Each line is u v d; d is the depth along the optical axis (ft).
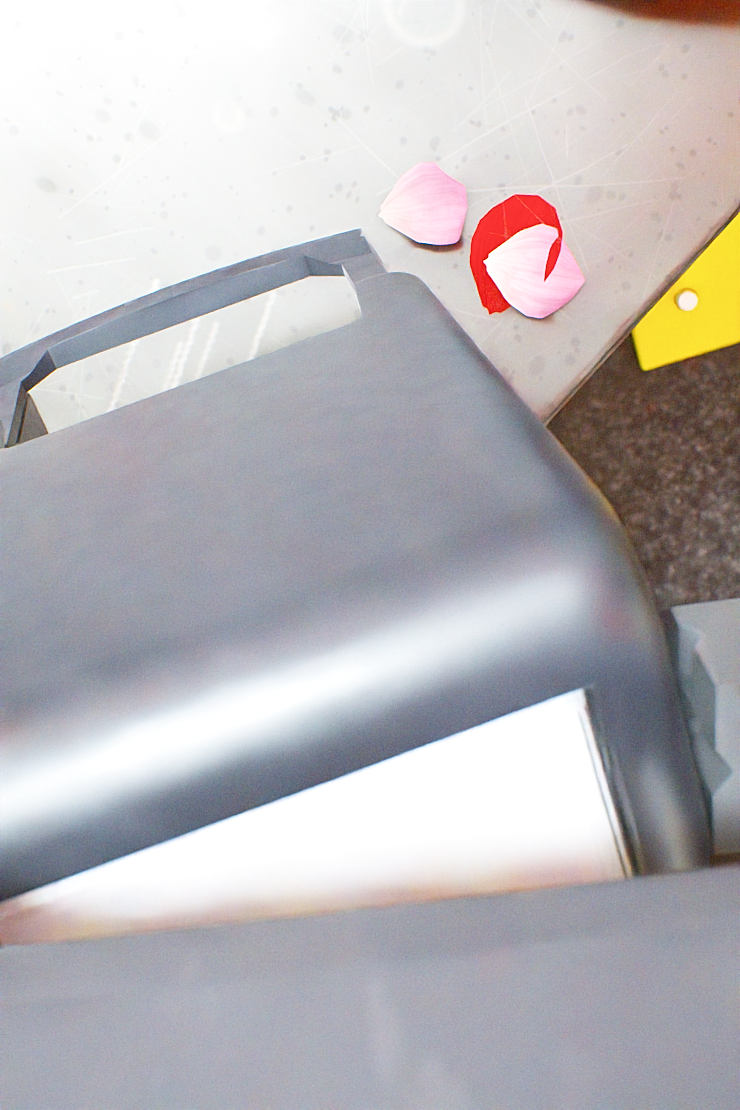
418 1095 0.181
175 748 0.287
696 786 0.326
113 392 0.756
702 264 3.496
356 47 0.710
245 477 0.369
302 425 0.389
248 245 0.737
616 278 0.749
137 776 0.286
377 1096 0.181
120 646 0.305
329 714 0.287
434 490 0.325
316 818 0.305
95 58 0.707
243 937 0.218
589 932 0.208
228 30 0.705
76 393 0.756
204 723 0.287
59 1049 0.195
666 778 0.314
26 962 0.217
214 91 0.714
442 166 0.729
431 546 0.302
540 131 0.726
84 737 0.289
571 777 0.314
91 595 0.333
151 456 0.405
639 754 0.307
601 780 0.320
